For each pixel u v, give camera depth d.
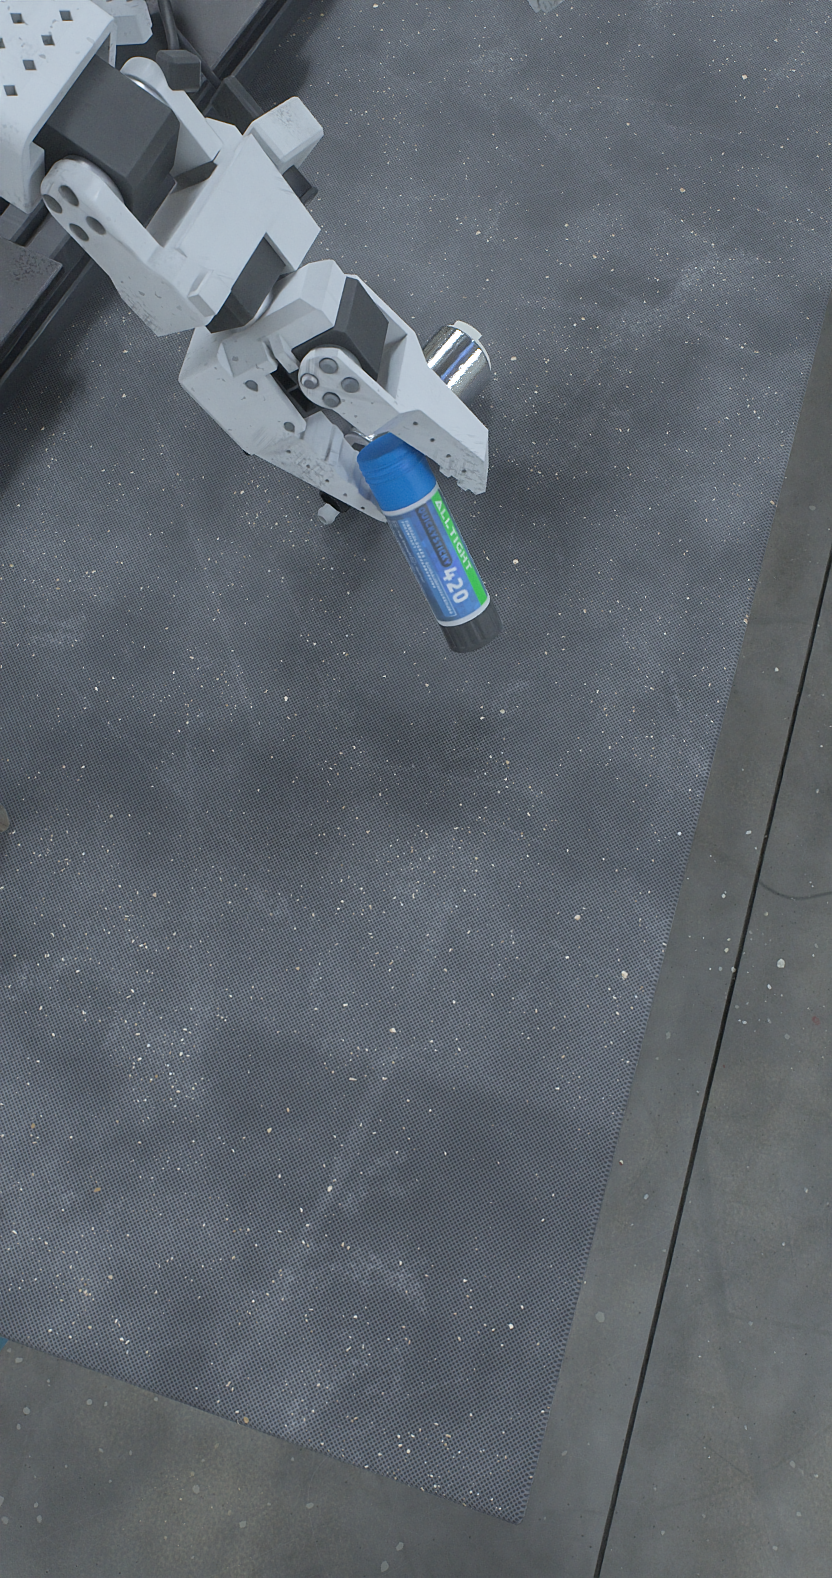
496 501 0.511
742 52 0.592
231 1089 0.432
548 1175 0.421
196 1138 0.427
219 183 0.307
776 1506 1.074
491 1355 0.403
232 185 0.310
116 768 0.473
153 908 0.454
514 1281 0.410
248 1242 0.415
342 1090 0.432
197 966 0.447
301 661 0.487
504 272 0.550
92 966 0.447
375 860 0.459
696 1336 1.120
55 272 0.496
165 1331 0.406
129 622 0.494
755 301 0.543
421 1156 0.424
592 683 0.483
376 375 0.341
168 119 0.291
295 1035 0.438
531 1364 0.402
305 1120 0.428
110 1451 1.094
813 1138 1.177
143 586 0.499
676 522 0.506
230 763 0.473
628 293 0.545
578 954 0.447
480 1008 0.441
